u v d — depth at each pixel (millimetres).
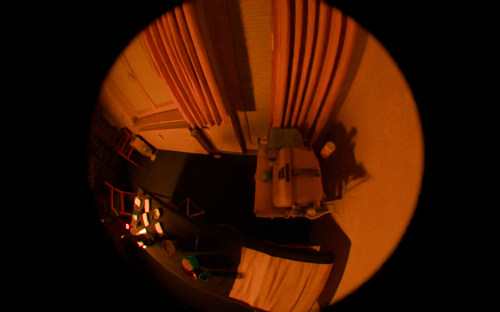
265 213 713
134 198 1407
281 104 619
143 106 1000
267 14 282
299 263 424
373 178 385
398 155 218
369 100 393
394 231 129
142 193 826
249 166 1602
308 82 507
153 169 1715
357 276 165
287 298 276
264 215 643
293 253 482
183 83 535
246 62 619
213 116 793
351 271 235
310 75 460
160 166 1733
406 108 133
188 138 1248
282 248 543
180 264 498
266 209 726
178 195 1449
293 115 734
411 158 136
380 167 340
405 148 173
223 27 364
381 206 275
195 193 1458
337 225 618
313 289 262
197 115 830
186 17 167
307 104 625
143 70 530
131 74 492
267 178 777
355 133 583
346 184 649
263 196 772
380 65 196
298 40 287
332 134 940
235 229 826
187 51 374
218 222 1253
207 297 594
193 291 626
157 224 656
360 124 520
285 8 149
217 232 672
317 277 312
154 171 1691
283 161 551
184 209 1342
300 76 484
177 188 1505
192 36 281
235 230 818
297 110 678
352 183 578
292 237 1094
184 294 538
